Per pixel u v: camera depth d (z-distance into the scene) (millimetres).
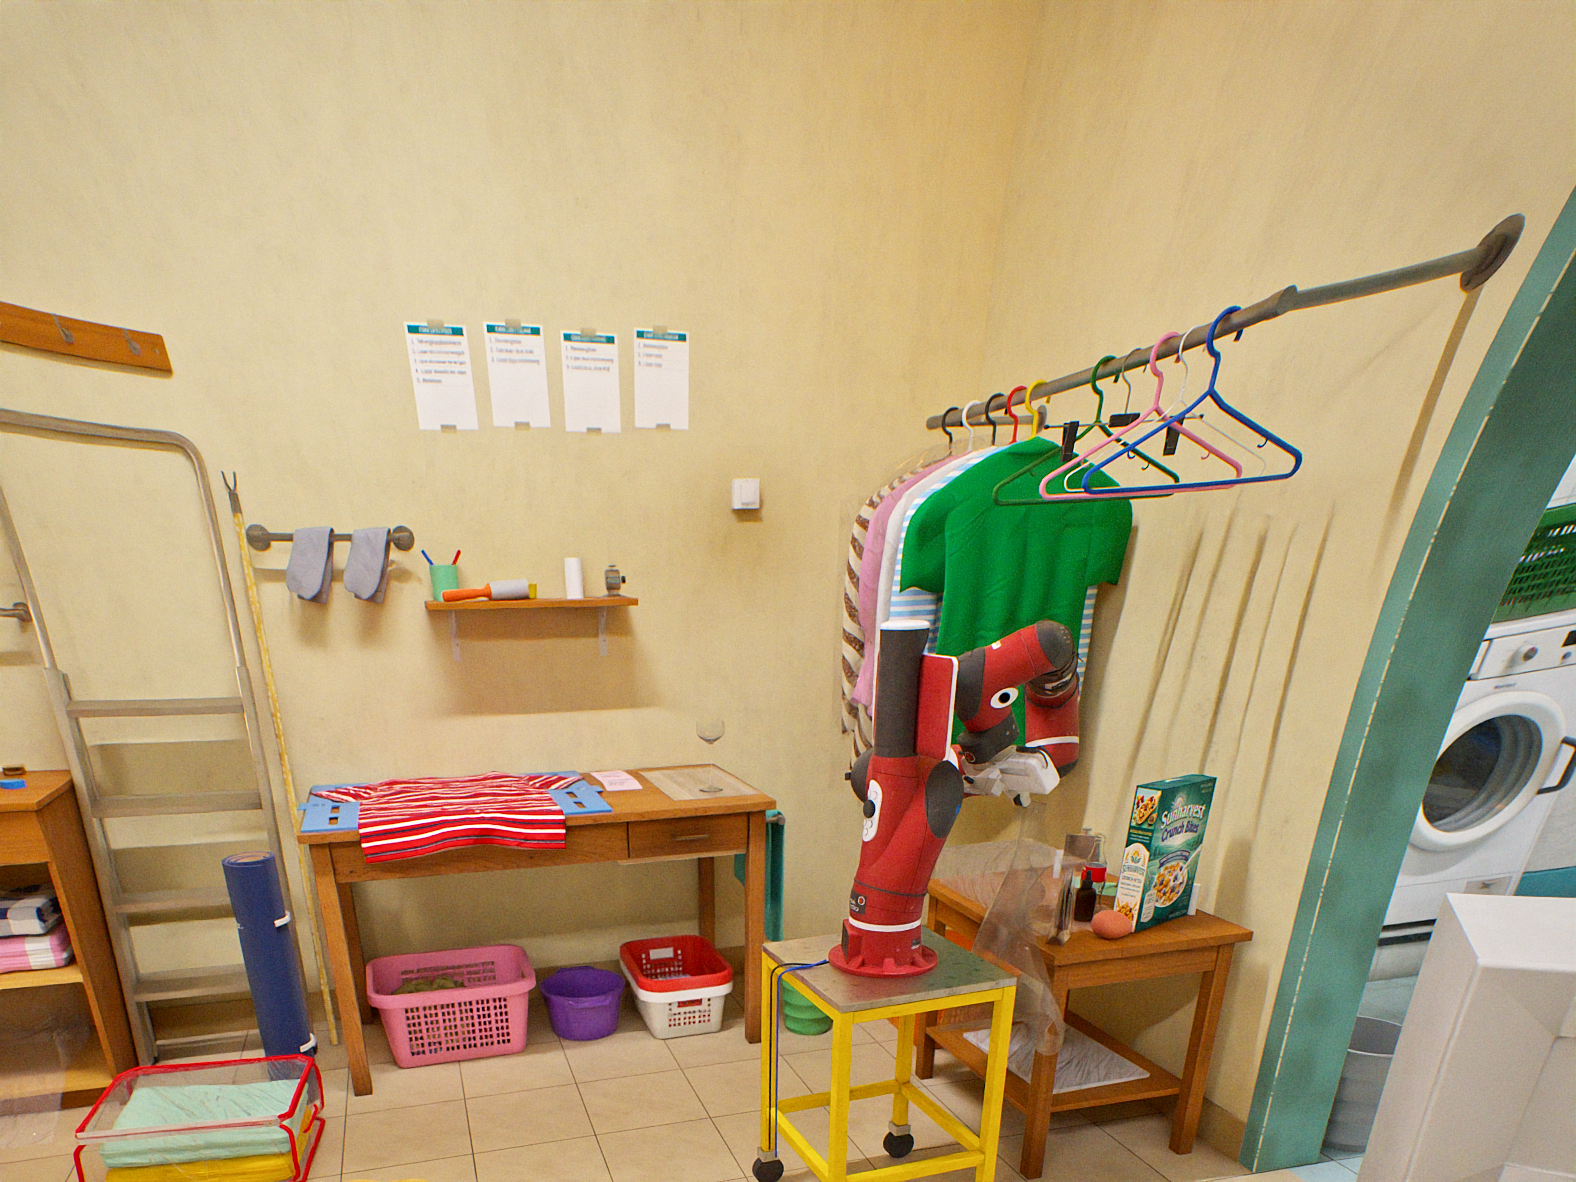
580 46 2602
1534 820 3324
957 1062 2939
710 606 3116
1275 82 2197
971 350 3034
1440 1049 1553
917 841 1886
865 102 2774
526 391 2790
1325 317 2059
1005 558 2433
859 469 3076
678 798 2812
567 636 3047
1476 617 1953
